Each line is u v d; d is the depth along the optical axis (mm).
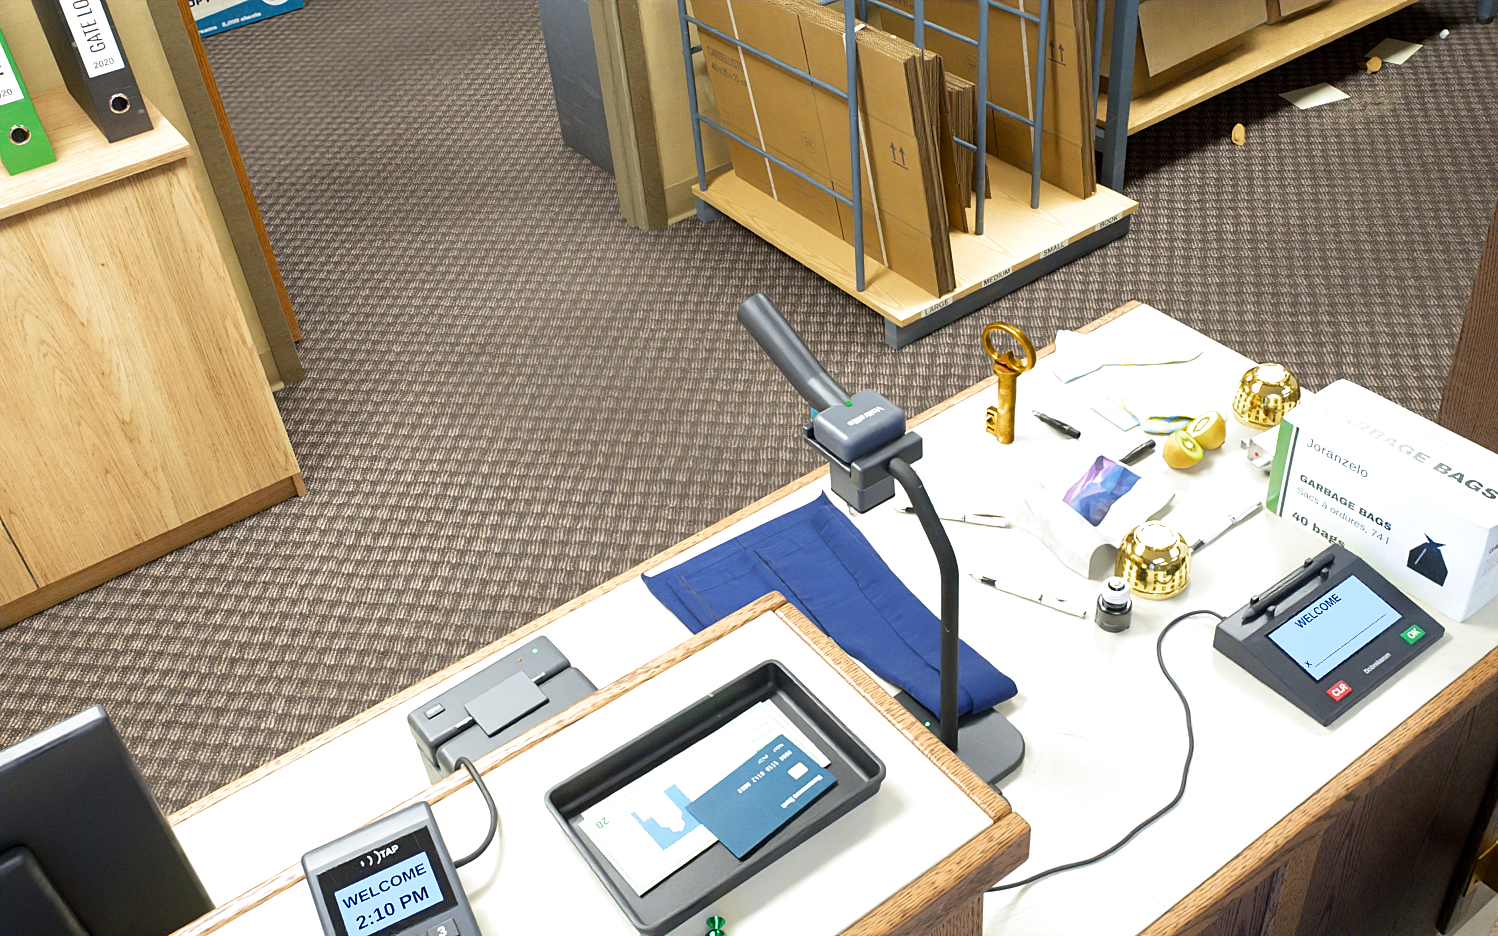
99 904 958
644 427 2970
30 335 2391
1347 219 3377
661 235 3599
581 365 3171
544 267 3524
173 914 1007
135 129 2422
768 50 3115
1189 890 1161
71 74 2449
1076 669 1357
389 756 1346
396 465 2941
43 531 2572
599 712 986
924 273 3086
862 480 1141
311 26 4968
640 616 1464
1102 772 1260
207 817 1307
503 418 3039
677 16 3368
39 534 2570
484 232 3691
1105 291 3223
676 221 3645
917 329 3120
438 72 4549
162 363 2554
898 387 3004
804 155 3249
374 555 2724
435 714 1200
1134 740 1285
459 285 3491
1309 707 1280
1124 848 1197
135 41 2683
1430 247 3251
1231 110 3869
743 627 1039
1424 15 4244
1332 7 3865
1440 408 2582
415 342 3305
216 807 1315
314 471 2949
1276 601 1358
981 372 3020
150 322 2504
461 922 819
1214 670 1341
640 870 876
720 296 3348
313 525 2811
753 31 3125
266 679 2489
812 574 1485
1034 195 3343
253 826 1294
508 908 868
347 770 1337
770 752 939
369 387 3175
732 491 2782
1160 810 1219
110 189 2355
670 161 3560
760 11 3048
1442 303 3073
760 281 3385
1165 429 1616
